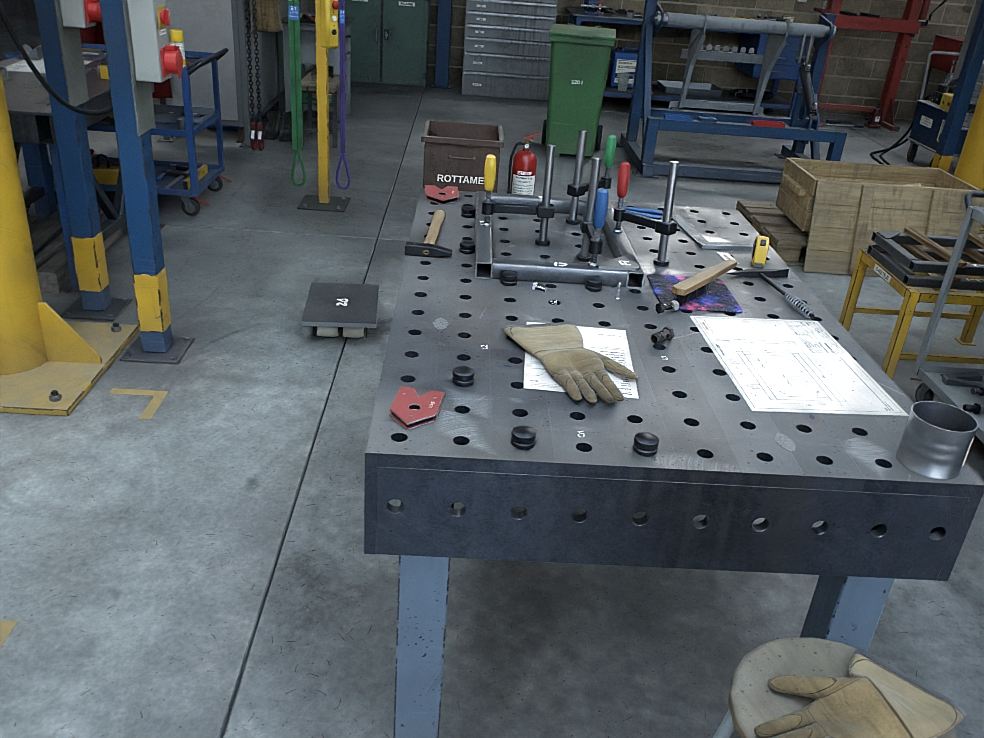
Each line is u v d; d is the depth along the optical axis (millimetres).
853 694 1218
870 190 4686
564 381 1560
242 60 6086
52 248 4028
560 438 1423
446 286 1975
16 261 2979
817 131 6345
